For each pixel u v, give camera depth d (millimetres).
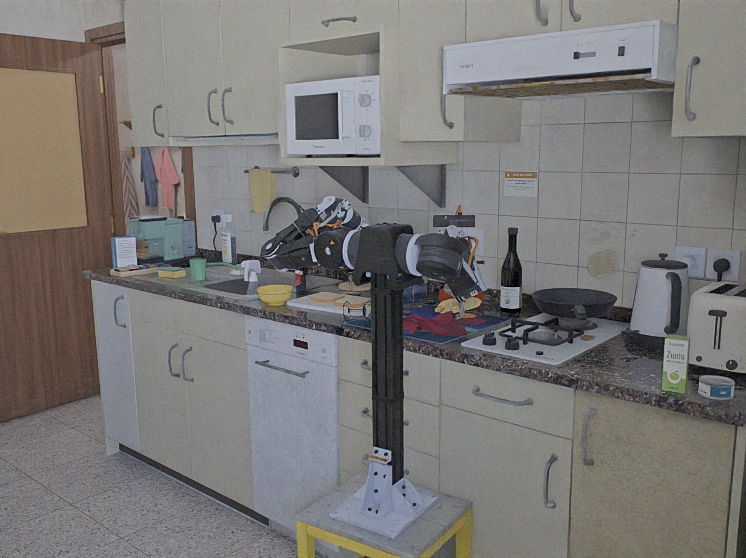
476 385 1902
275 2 2557
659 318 1881
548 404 1768
